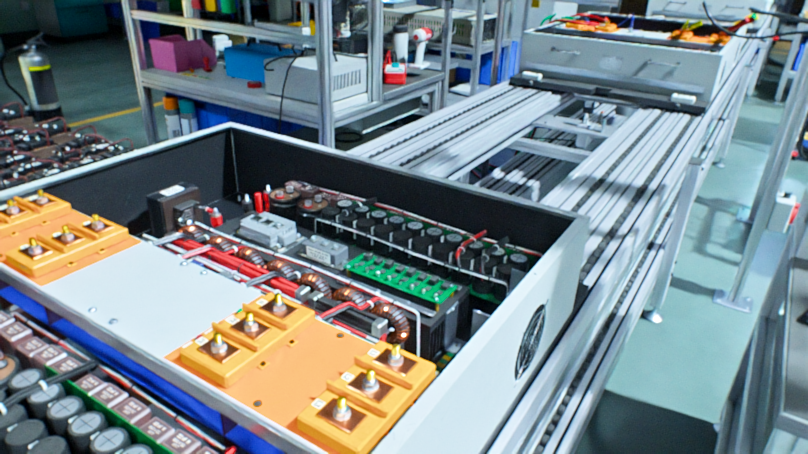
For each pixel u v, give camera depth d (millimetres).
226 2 2142
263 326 630
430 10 4293
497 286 875
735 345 2117
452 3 3414
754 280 2528
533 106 2311
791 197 2139
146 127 2631
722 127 3499
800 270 1126
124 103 4728
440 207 1046
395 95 2331
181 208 1077
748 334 2178
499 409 737
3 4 6728
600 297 1092
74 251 770
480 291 895
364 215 1033
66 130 2493
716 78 2217
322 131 2055
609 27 2789
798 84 2743
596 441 1695
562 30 2873
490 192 969
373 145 1792
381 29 2148
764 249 2786
